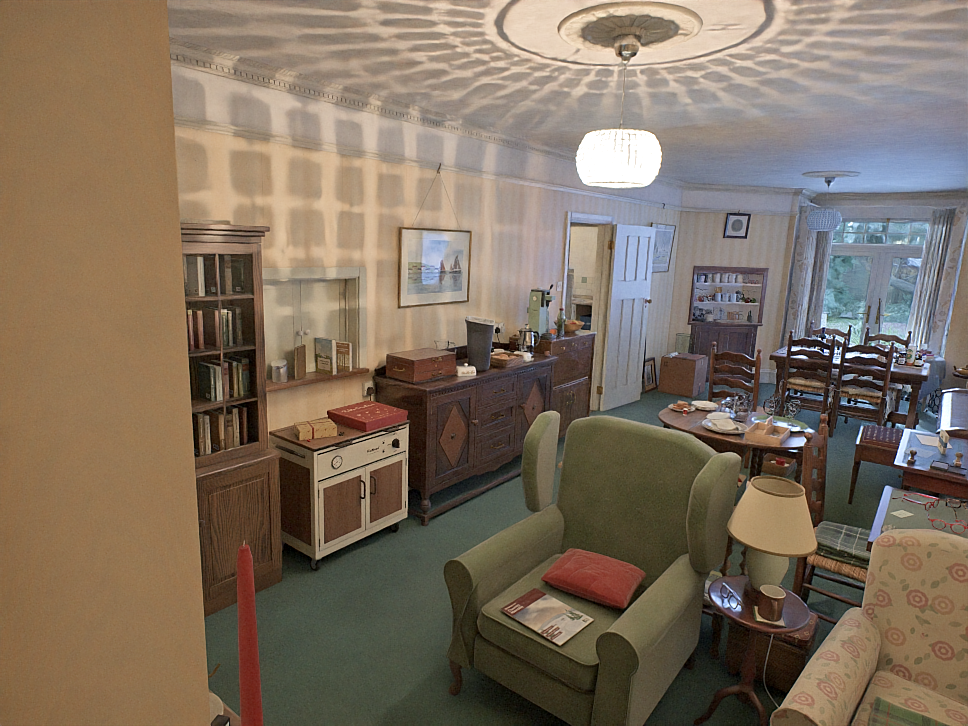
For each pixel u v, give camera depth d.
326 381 3.692
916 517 2.667
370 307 3.884
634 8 2.082
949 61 2.547
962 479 2.966
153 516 0.330
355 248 3.716
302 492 3.214
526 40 2.485
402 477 3.668
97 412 0.300
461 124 4.231
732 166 6.038
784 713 1.707
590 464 2.761
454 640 2.387
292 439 3.223
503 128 4.457
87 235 0.285
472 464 4.187
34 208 0.268
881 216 8.143
